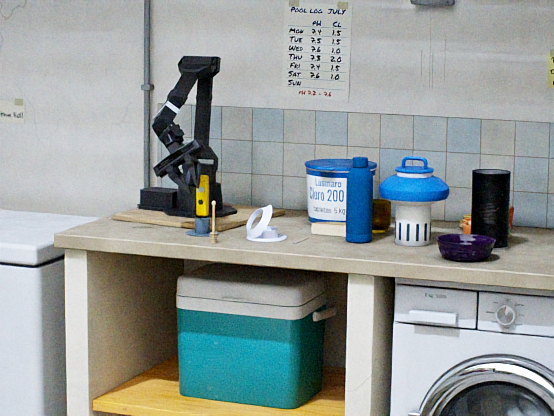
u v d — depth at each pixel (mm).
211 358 4068
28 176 4774
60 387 4258
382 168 4301
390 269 3642
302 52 4352
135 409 4028
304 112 4370
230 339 4037
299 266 3734
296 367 3991
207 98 4242
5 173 4806
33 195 4777
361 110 4310
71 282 4026
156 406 4025
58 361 4238
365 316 3712
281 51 4380
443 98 4210
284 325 3968
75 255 4009
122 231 4033
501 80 4137
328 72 4330
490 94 4156
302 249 3792
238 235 3986
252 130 4441
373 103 4293
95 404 4075
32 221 4481
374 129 4294
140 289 4320
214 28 4452
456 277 3580
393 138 4276
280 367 3993
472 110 4182
